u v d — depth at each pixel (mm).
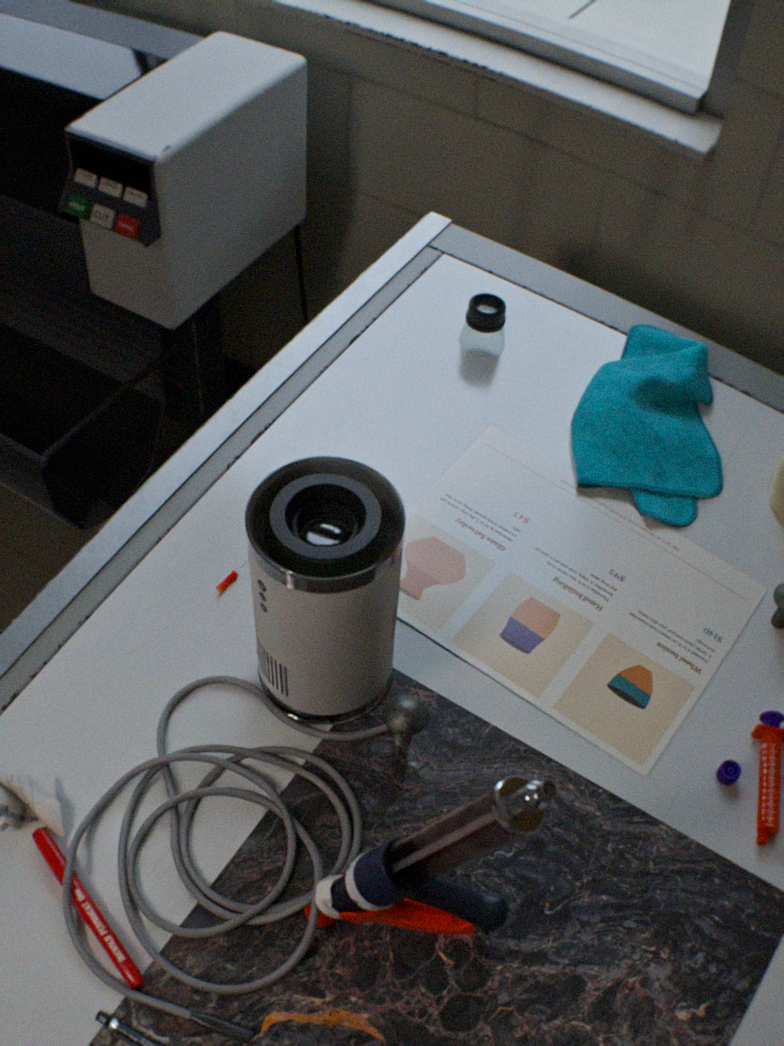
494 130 1442
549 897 766
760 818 788
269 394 996
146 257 1318
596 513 944
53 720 824
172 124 1218
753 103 1197
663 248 1435
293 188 1462
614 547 926
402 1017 719
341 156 1627
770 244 1332
